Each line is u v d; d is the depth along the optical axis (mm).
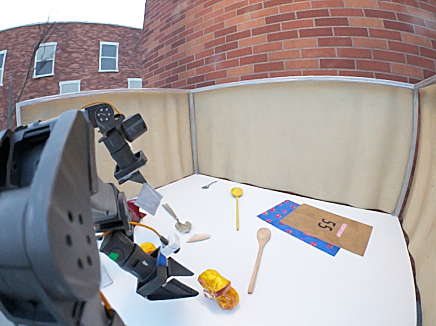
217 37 1141
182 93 1155
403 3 331
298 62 886
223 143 1165
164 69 1565
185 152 1267
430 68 400
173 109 1110
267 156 990
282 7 805
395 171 586
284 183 981
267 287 405
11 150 69
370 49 610
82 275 56
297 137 869
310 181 878
